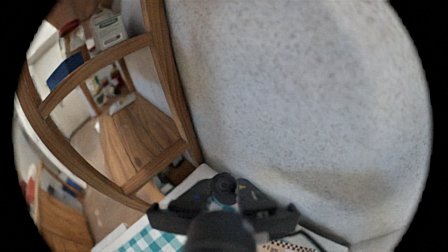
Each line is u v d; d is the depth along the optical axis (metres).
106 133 0.437
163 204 0.292
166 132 0.411
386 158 0.063
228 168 0.390
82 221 0.590
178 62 0.234
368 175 0.091
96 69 0.123
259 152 0.236
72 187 0.800
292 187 0.227
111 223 0.799
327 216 0.191
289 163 0.196
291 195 0.245
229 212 0.090
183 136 0.369
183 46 0.195
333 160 0.130
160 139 0.391
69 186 0.745
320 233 0.252
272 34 0.101
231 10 0.106
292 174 0.205
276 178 0.247
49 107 0.068
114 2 0.244
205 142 0.386
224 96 0.209
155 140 0.389
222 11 0.112
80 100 1.883
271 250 0.176
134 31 0.279
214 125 0.288
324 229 0.225
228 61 0.160
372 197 0.088
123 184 0.279
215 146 0.354
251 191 0.147
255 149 0.239
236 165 0.338
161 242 0.215
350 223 0.142
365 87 0.064
